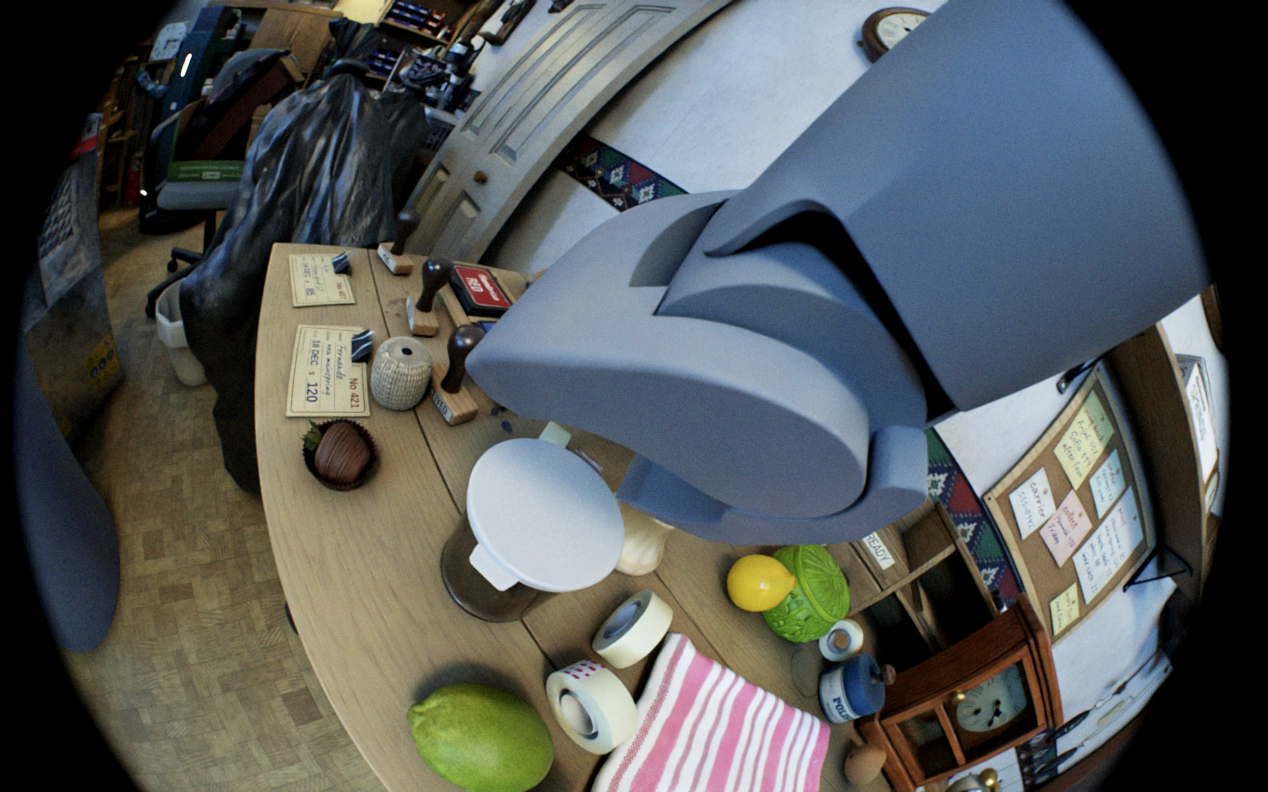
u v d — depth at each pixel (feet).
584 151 2.523
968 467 1.251
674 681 0.643
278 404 0.560
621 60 1.714
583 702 0.465
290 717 1.045
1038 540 0.902
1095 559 0.547
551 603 0.705
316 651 0.347
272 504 0.442
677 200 0.320
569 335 0.215
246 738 0.656
